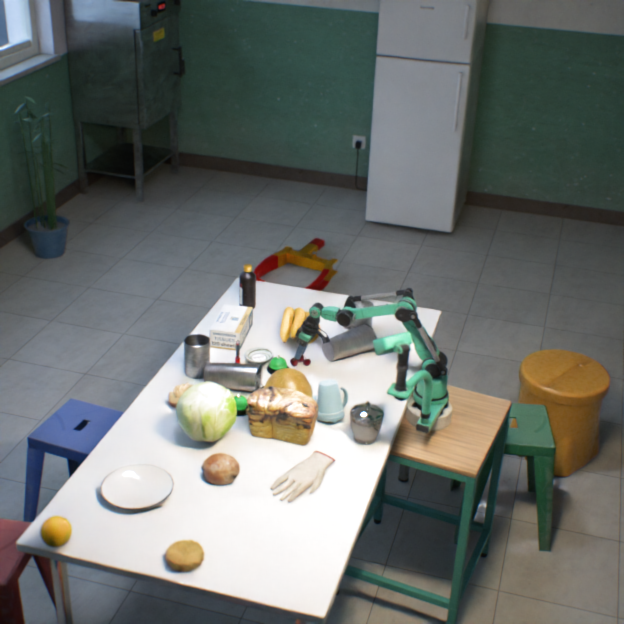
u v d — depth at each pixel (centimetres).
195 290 532.2
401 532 364.4
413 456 295.4
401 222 610.4
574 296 542.0
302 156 675.7
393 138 587.2
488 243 601.9
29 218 595.4
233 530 250.8
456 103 560.9
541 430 349.5
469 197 654.1
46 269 548.5
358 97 645.5
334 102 651.7
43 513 254.0
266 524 253.3
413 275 558.3
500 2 593.9
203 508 258.0
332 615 326.6
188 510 257.0
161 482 265.9
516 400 446.7
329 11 625.3
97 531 248.6
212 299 523.6
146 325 496.1
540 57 601.6
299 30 636.4
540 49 599.4
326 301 364.5
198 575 236.1
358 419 280.3
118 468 271.7
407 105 575.7
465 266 571.4
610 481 396.1
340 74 641.9
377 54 629.1
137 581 337.2
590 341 497.7
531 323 512.5
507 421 325.0
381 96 577.7
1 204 565.2
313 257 555.5
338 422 295.2
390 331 346.0
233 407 279.1
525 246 599.9
